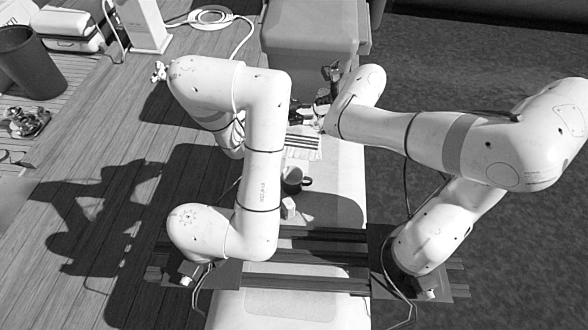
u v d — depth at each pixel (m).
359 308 0.988
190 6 3.218
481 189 0.779
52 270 1.615
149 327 1.466
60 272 1.610
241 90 0.674
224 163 2.037
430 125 0.594
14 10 2.428
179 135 2.174
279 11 1.504
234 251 0.802
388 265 0.975
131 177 1.962
